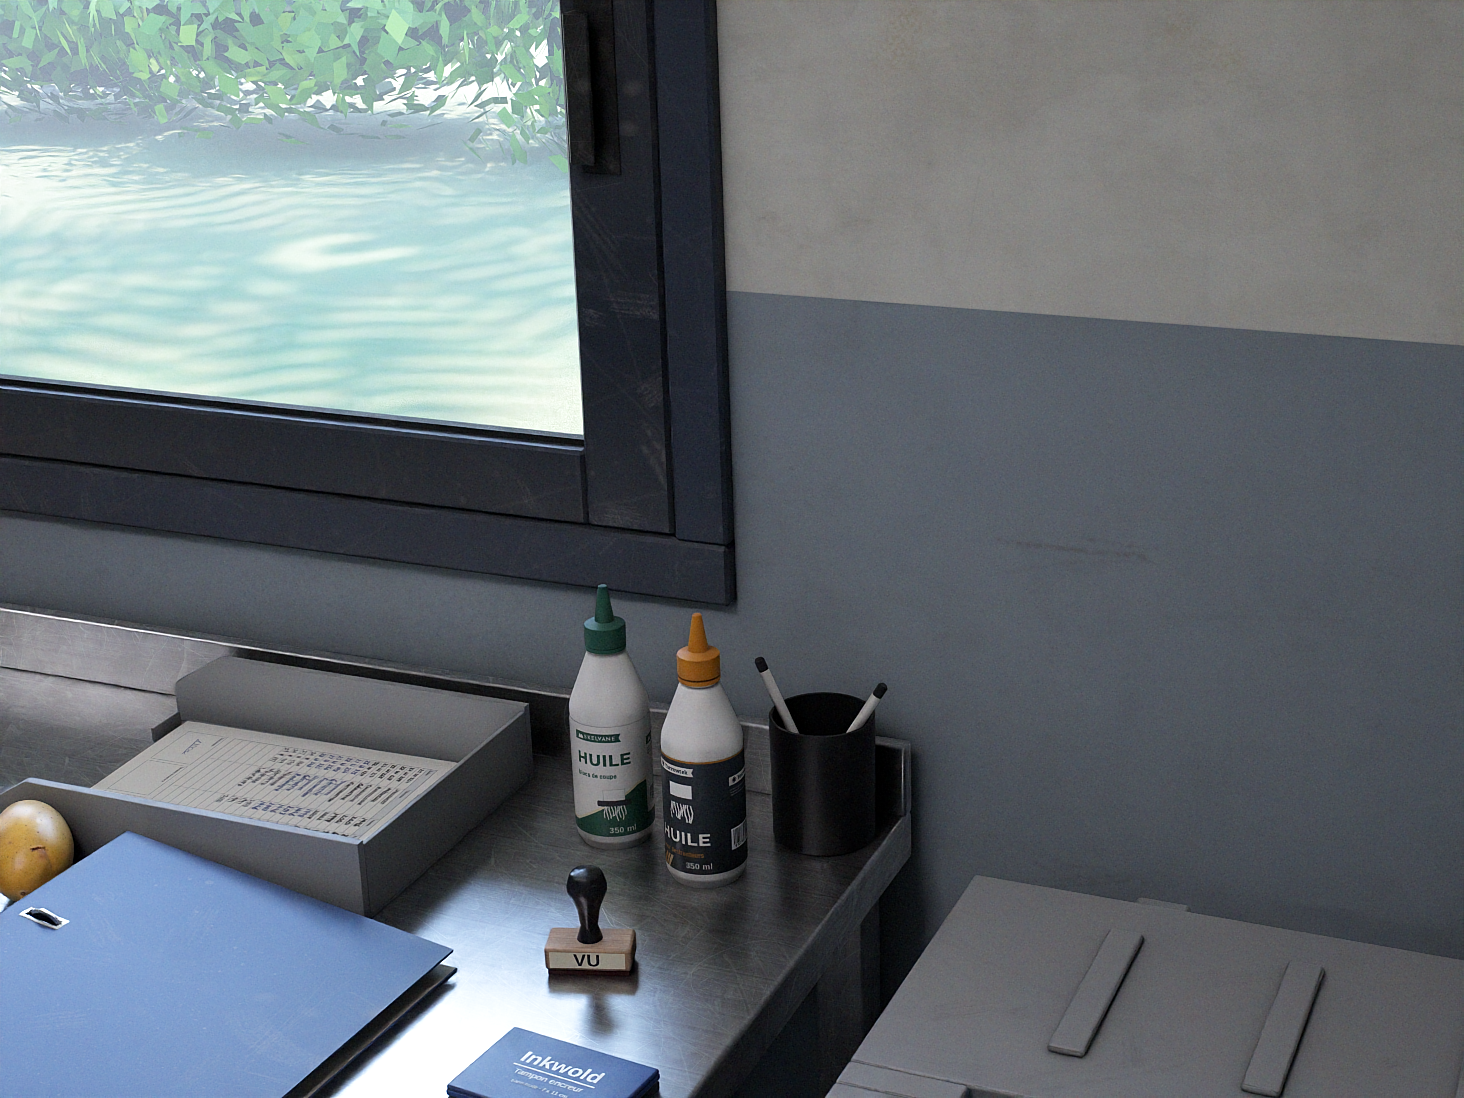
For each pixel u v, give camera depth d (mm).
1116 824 1716
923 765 1766
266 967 1525
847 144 1621
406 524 1870
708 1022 1493
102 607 2057
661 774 1658
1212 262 1543
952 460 1670
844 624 1753
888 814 1762
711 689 1621
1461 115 1447
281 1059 1435
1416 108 1457
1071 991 1481
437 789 1701
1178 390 1583
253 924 1570
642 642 1833
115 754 1909
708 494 1745
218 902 1592
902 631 1734
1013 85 1558
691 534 1763
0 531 2076
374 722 1883
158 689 2023
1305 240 1513
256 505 1927
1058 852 1744
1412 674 1583
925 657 1734
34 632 2061
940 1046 1426
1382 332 1513
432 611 1908
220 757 1877
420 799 1679
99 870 1618
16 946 1525
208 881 1615
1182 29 1499
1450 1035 1420
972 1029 1443
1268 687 1630
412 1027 1499
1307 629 1603
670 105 1649
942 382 1652
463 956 1582
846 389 1685
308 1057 1439
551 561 1825
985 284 1614
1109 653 1671
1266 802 1660
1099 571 1652
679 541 1773
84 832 1710
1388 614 1576
